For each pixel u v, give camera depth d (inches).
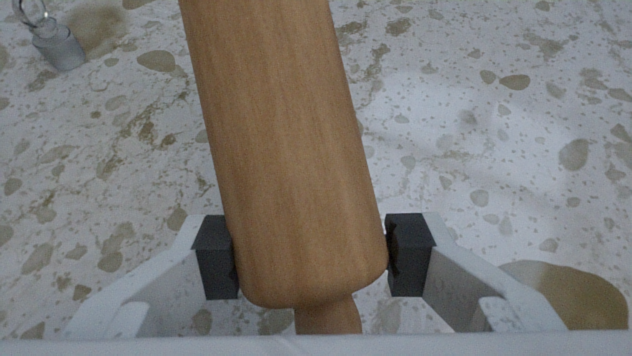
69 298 6.71
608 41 9.99
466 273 3.12
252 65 3.23
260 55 3.23
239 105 3.26
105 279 6.87
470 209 7.53
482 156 8.17
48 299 6.70
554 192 7.71
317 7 3.55
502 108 8.85
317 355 2.07
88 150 8.34
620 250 7.07
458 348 2.11
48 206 7.64
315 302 3.20
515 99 8.99
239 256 3.46
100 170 8.07
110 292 2.89
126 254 7.11
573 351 2.09
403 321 6.46
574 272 6.87
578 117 8.70
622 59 9.65
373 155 8.21
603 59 9.65
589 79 9.30
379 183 7.85
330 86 3.44
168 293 3.23
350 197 3.32
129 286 2.95
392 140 8.41
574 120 8.65
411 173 7.97
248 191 3.26
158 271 3.12
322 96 3.35
